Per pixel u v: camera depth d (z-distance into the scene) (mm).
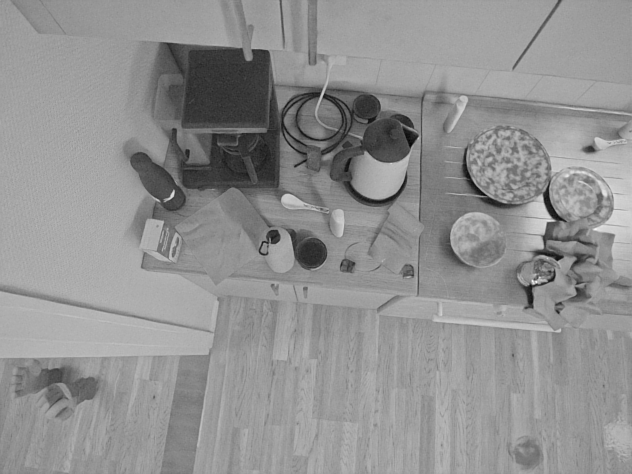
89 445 1758
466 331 1914
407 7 515
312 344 1892
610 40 528
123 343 994
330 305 1944
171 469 1731
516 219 1123
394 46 583
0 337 592
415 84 1179
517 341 1902
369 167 977
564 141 1195
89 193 813
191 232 1103
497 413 1810
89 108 784
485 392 1836
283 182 1149
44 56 645
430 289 1066
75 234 778
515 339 1904
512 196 1122
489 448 1769
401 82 1176
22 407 1799
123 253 979
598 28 512
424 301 1273
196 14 559
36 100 638
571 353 1887
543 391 1838
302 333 1906
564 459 1756
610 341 1903
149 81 1028
